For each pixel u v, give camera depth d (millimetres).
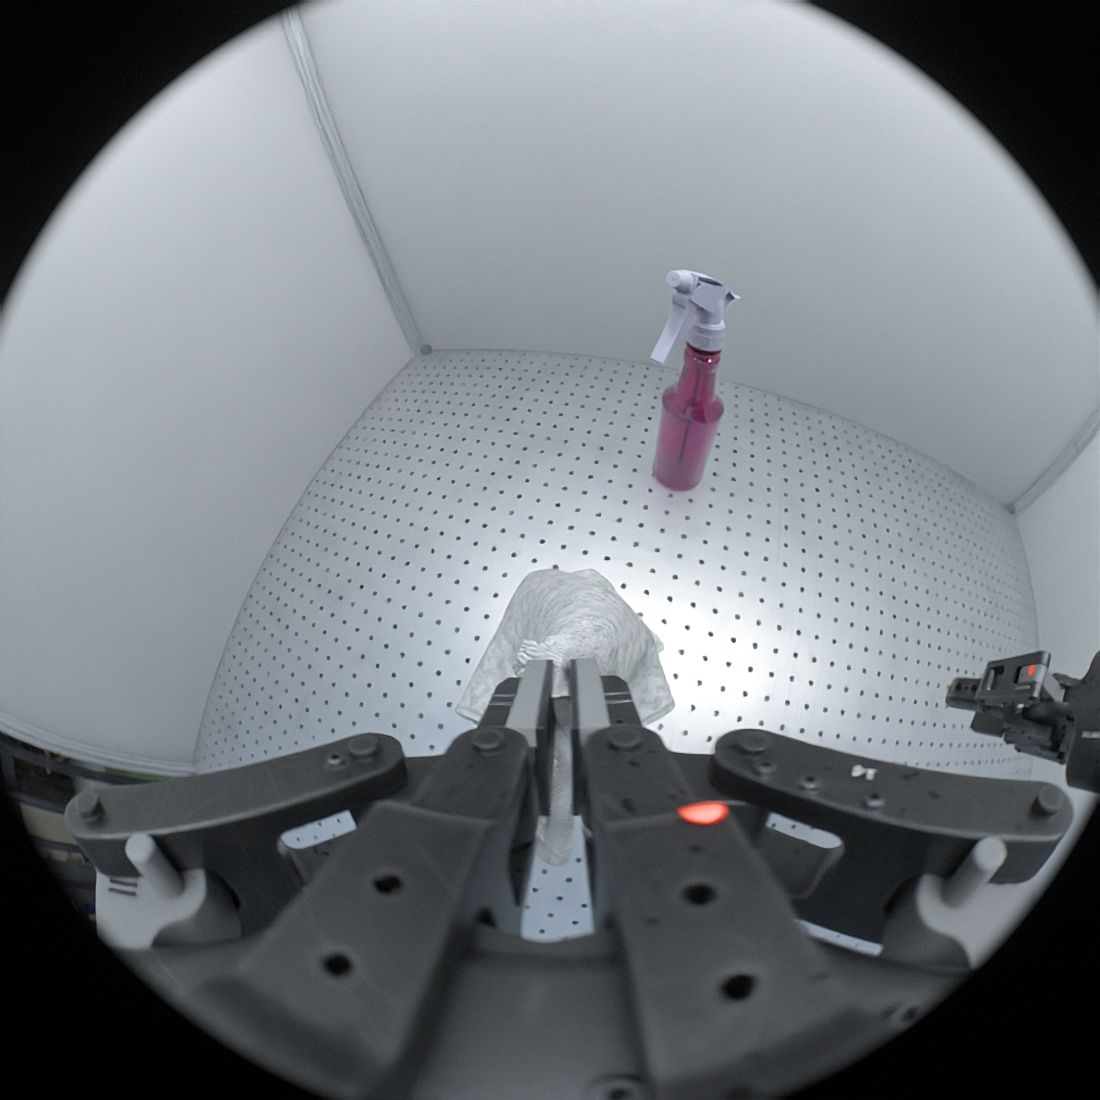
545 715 57
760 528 365
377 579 401
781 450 413
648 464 426
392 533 430
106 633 171
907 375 297
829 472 387
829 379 390
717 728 277
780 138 131
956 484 339
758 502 381
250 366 328
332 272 380
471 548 403
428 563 401
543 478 437
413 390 581
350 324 467
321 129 167
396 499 457
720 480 402
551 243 380
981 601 246
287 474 458
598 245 364
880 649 272
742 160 182
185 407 253
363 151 237
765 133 134
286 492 465
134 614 221
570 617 139
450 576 389
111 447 160
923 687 233
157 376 195
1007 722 53
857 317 283
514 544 398
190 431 272
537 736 53
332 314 423
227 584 382
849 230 189
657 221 304
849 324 299
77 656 116
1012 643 193
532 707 60
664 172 236
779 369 425
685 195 256
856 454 395
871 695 252
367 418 566
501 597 370
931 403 299
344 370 499
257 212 200
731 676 298
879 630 282
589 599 170
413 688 333
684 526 380
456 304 525
